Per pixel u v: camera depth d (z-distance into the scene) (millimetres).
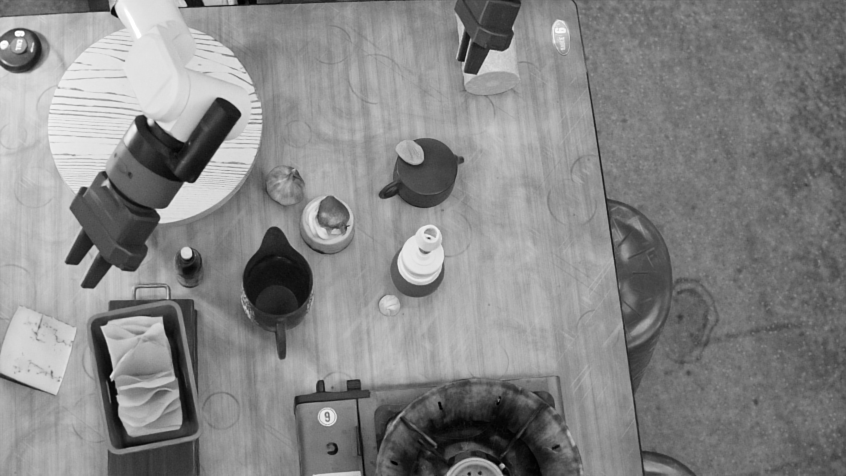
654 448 2669
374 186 1962
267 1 2221
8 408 1782
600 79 2934
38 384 1787
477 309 1919
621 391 1905
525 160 2007
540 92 2049
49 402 1793
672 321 2766
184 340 1695
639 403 2697
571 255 1965
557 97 2050
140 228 1507
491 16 1761
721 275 2815
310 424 1739
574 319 1933
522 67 2059
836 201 2912
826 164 2940
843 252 2872
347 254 1921
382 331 1890
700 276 2808
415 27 2059
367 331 1887
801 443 2712
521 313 1925
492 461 1833
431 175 1905
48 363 1801
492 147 2007
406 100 2015
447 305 1915
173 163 1460
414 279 1845
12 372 1772
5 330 1818
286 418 1830
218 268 1889
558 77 2062
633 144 2891
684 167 2889
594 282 1956
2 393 1788
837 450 2716
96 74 1871
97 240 1510
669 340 2751
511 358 1901
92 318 1689
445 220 1958
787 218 2881
